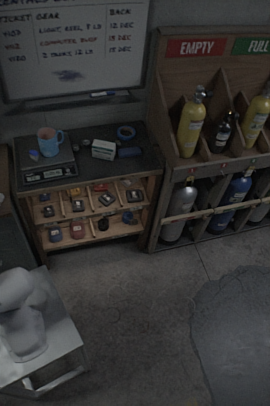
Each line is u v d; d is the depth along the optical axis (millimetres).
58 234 2062
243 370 1953
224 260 2428
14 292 908
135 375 1901
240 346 2044
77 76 1530
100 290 2216
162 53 1502
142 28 1412
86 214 1835
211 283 2306
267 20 1547
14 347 1085
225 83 1650
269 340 2078
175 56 1531
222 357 1996
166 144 1621
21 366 1112
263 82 1830
